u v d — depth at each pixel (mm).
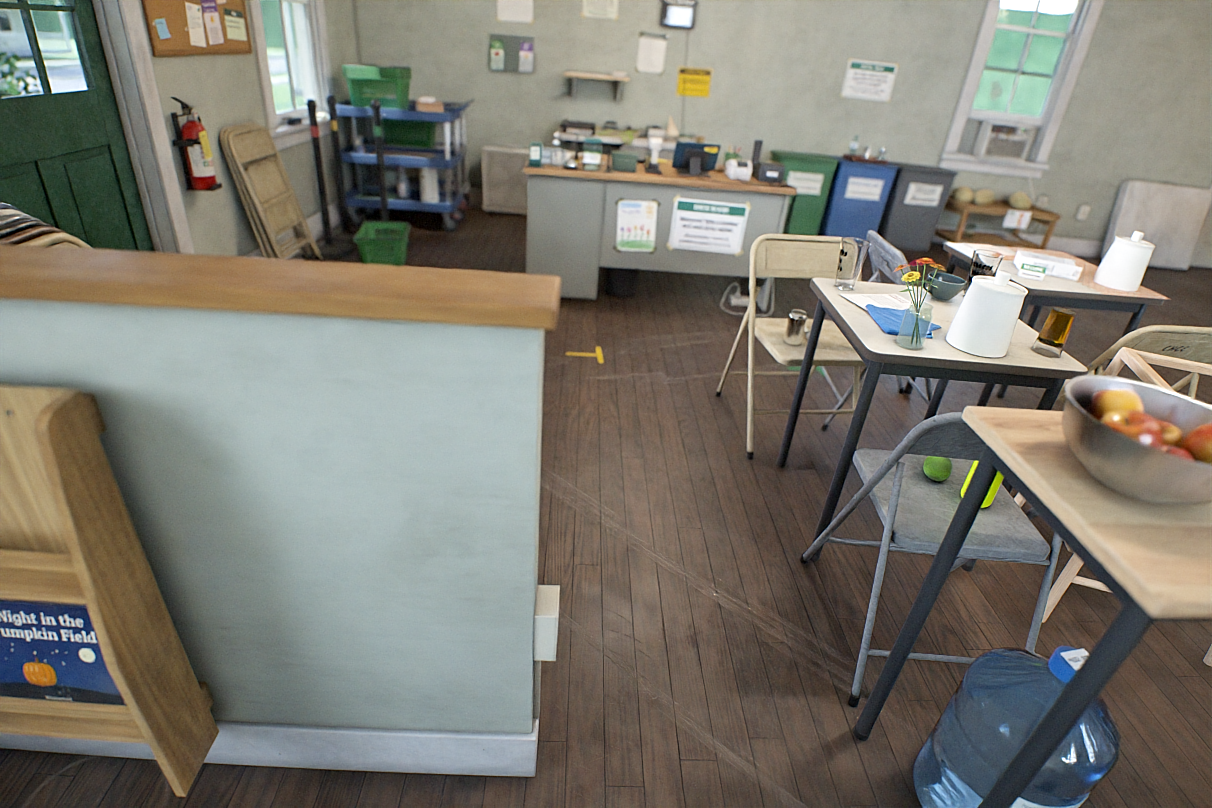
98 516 829
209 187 2929
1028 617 1776
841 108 5297
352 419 851
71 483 778
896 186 5275
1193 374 2021
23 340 780
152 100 2613
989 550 1379
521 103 5224
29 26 2103
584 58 5066
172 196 2803
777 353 2227
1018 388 3153
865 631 1449
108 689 1011
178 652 1023
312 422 852
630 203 3453
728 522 2054
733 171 3463
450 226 4776
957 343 1600
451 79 5117
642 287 4034
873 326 1695
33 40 2125
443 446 877
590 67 5101
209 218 3140
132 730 993
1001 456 941
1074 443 849
